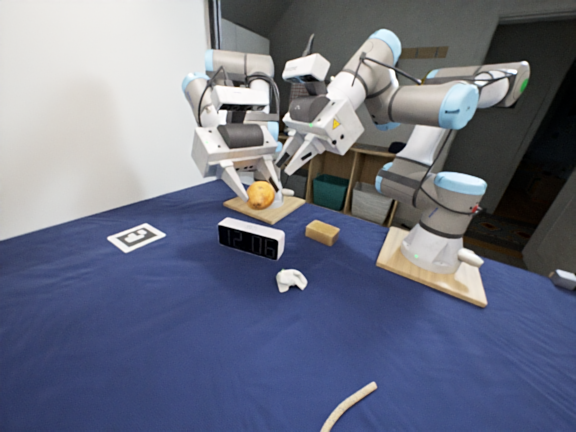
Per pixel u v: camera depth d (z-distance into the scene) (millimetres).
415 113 367
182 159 829
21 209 518
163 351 313
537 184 4143
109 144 625
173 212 684
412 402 280
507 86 397
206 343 327
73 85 532
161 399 263
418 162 520
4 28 431
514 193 4290
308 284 451
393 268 500
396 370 313
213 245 546
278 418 256
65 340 316
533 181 4247
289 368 305
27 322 336
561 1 1614
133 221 620
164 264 472
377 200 2409
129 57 608
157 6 629
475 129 3057
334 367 310
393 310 408
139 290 406
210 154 333
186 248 528
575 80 4618
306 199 2858
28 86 475
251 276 459
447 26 1976
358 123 342
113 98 604
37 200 536
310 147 360
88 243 517
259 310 386
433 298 442
